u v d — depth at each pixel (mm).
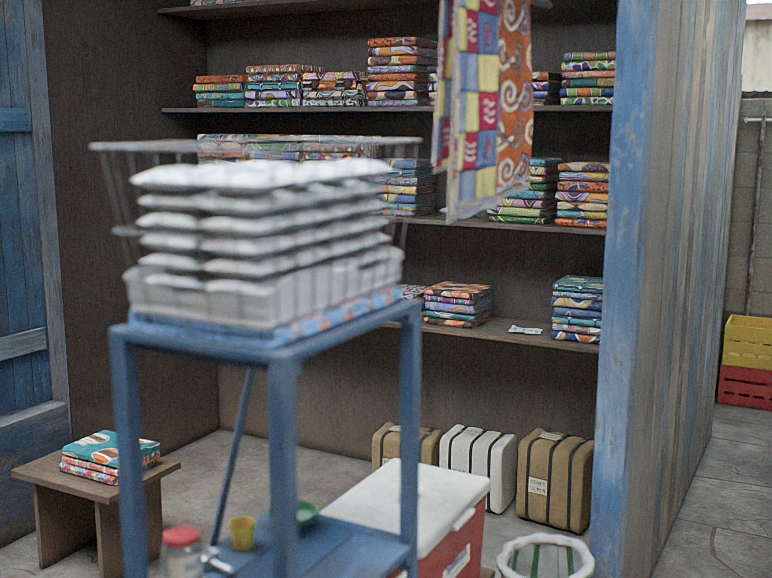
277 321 1591
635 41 2477
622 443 2698
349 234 1761
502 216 3695
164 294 1668
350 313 1801
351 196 1741
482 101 2175
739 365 5532
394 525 2414
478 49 2138
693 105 3265
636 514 3004
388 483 2696
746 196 5720
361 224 1905
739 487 4324
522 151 2481
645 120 2504
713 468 4561
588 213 3506
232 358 1647
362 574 1983
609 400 2695
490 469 3955
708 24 3414
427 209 4038
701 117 3481
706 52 3437
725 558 3613
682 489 4055
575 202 3535
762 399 5496
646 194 2617
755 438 5001
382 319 1866
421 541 2322
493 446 3959
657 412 3193
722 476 4457
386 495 2609
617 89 2524
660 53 2616
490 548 3687
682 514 4020
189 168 1658
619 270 2611
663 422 3347
